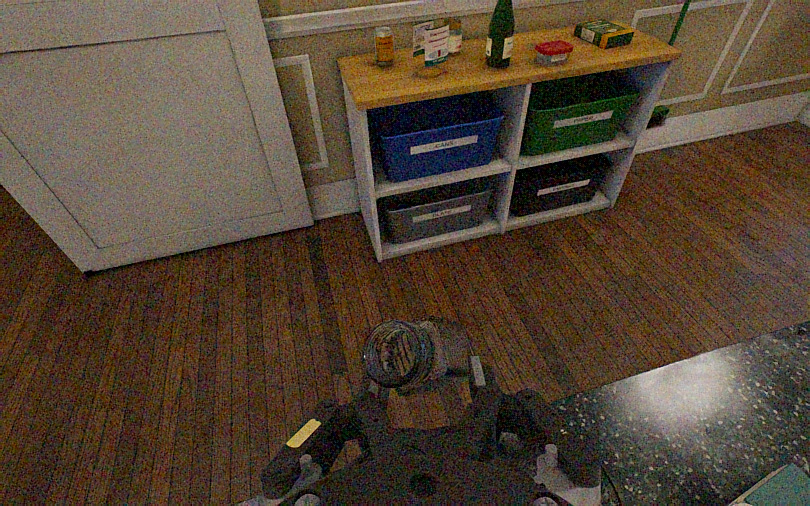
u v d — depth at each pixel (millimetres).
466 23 1648
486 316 1639
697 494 401
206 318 1664
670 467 418
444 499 64
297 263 1866
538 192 1891
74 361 1542
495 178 1884
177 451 1306
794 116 2611
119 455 1303
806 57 2318
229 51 1413
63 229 1670
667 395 470
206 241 1910
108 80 1370
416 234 1862
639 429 444
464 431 178
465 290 1734
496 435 211
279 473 169
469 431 178
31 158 1465
